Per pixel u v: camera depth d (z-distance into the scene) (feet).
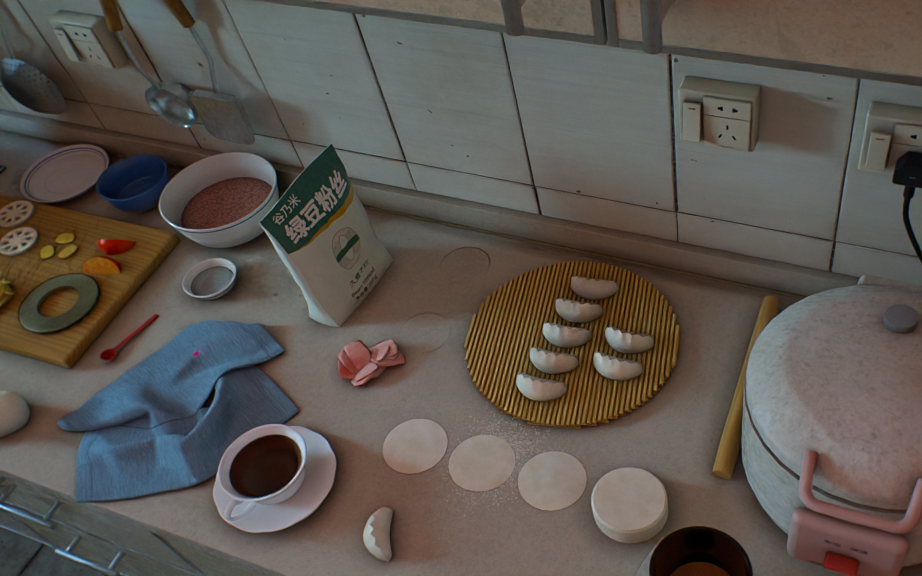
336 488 3.850
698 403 3.912
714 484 3.658
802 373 3.091
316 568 3.625
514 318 4.288
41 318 4.571
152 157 5.197
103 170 5.402
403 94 4.234
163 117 4.914
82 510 4.883
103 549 5.642
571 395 3.978
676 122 3.750
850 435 2.922
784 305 4.197
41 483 4.043
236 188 5.017
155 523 3.843
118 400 4.200
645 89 3.673
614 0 2.067
